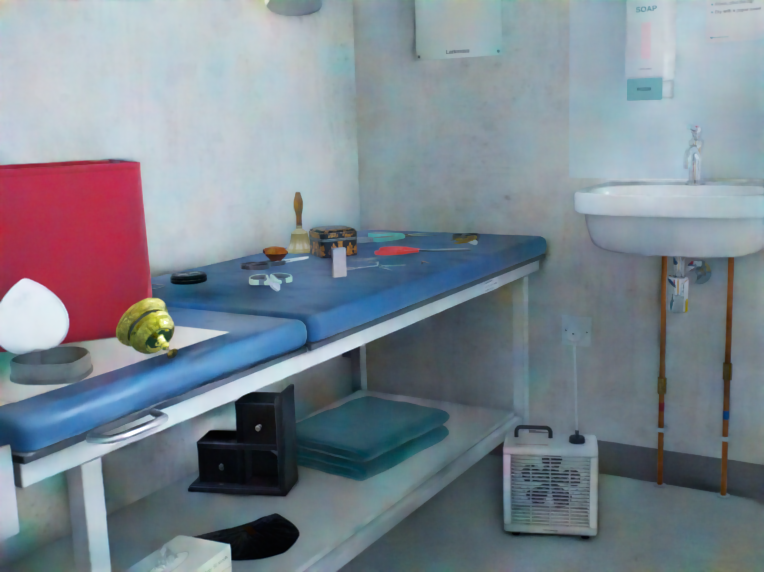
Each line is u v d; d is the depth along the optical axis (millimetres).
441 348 2939
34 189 1439
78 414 1210
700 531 2332
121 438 1224
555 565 2183
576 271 2668
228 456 2123
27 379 1278
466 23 2711
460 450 2350
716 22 2362
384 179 2943
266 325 1603
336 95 2852
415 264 2208
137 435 1338
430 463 2266
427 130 2837
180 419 1414
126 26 2106
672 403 2588
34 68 1901
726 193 2318
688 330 2532
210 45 2350
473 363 2889
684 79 2426
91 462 1264
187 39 2278
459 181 2810
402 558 2243
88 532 1267
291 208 2688
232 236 2470
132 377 1309
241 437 2109
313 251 2399
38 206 1445
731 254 2114
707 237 2107
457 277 2154
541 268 2721
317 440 2225
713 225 2093
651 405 2620
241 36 2451
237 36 2437
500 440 2508
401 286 1949
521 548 2274
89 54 2020
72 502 1272
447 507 2526
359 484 2151
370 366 3089
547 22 2591
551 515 2308
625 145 2533
